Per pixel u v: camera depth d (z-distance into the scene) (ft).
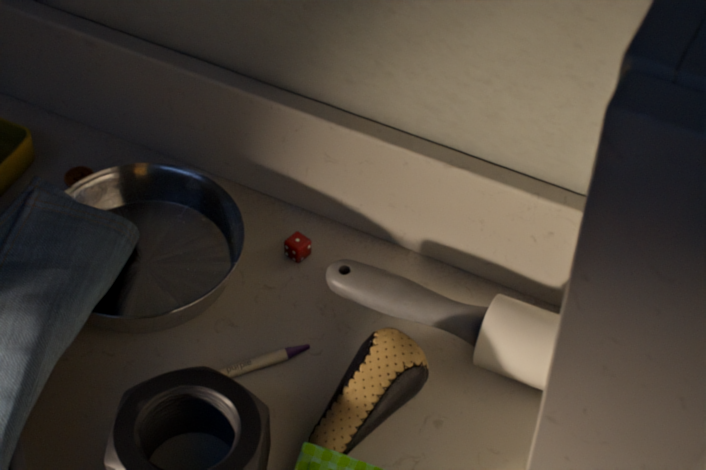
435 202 3.091
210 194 3.234
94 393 2.965
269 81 3.173
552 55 2.711
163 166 3.261
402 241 3.244
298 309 3.130
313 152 3.178
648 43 1.230
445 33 2.808
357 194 3.205
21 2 3.379
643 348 1.384
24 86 3.560
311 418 2.923
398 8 2.824
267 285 3.180
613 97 1.195
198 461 2.847
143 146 3.488
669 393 1.412
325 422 2.803
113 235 3.106
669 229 1.254
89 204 3.254
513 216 2.998
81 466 2.837
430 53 2.867
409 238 3.224
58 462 2.844
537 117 2.844
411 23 2.835
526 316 2.902
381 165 3.094
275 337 3.074
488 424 2.915
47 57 3.426
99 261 3.023
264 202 3.364
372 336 2.871
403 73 2.945
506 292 3.169
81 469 2.832
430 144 3.036
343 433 2.788
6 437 2.653
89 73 3.387
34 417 2.921
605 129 1.208
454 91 2.908
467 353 3.046
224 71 3.203
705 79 1.198
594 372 1.448
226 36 3.138
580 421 1.518
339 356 3.038
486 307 2.980
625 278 1.326
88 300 2.914
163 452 2.862
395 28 2.866
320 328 3.092
